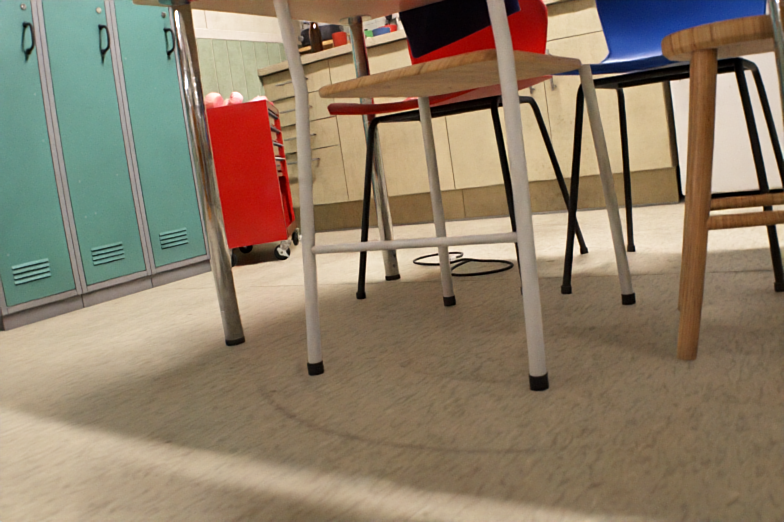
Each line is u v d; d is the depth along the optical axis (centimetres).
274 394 105.8
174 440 91.2
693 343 91.6
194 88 134.6
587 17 265.9
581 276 159.0
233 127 264.9
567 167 283.3
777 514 52.0
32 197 208.6
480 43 188.8
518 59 97.9
